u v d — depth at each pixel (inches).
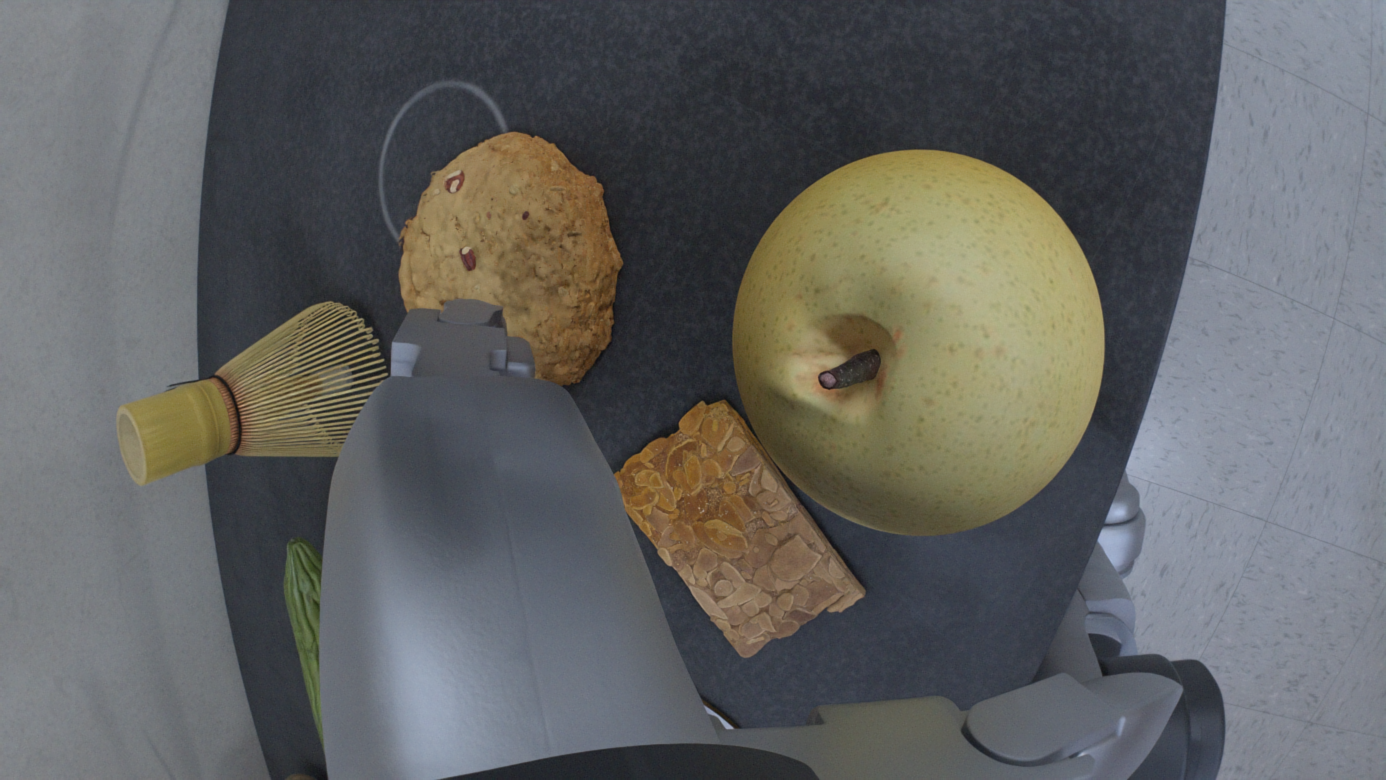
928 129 7.04
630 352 8.95
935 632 8.29
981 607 8.00
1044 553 7.58
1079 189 6.59
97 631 11.59
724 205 8.07
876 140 7.27
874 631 8.59
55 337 9.70
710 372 8.61
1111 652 14.29
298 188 10.68
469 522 2.69
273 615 14.16
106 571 11.82
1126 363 6.79
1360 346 27.32
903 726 3.41
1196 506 33.29
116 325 11.18
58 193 8.90
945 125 6.96
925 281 4.49
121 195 10.41
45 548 10.05
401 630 2.25
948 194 4.79
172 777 13.98
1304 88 25.59
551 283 8.30
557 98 8.52
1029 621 7.81
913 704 3.61
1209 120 5.81
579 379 9.24
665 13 7.75
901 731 3.37
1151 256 6.44
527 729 2.14
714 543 8.91
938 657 8.35
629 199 8.48
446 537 2.59
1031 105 6.56
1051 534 7.50
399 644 2.22
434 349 4.74
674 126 8.06
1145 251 6.45
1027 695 3.74
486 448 3.16
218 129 11.40
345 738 2.10
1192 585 34.13
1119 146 6.30
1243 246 29.43
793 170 7.69
